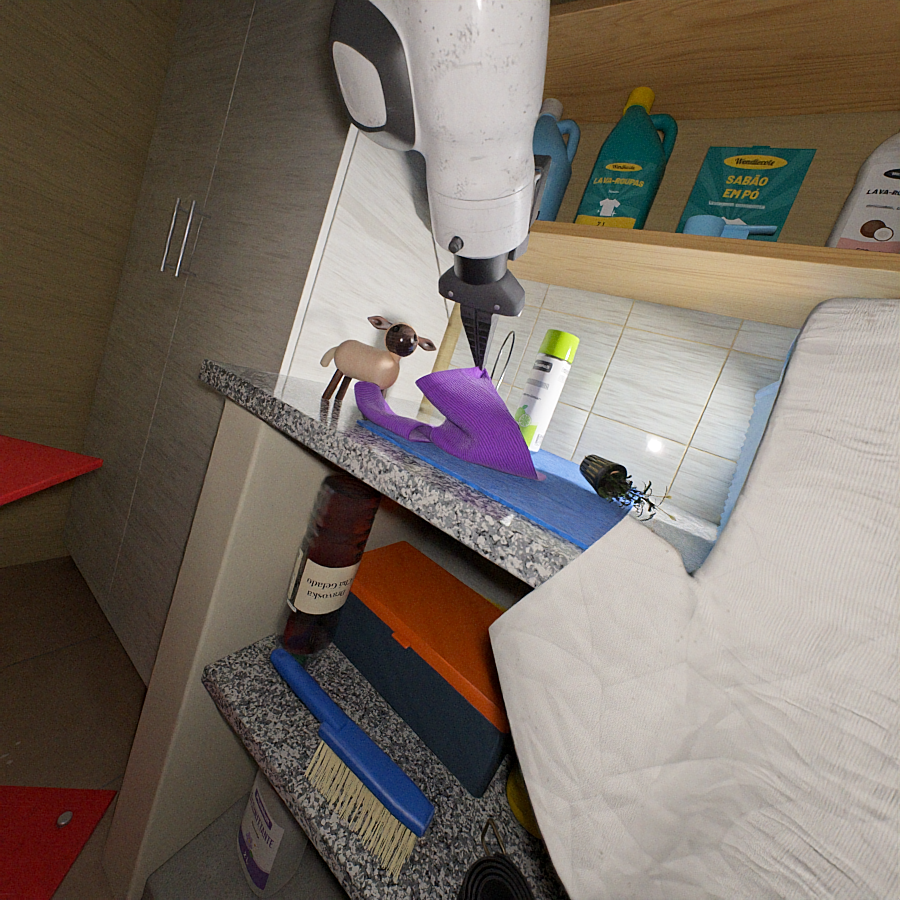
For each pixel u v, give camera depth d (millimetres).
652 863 187
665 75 668
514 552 254
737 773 185
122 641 853
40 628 923
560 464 674
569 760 203
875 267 423
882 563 170
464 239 293
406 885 373
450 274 366
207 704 547
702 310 700
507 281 355
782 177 562
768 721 180
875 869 158
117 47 887
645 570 212
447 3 190
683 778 185
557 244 646
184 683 511
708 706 187
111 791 678
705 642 193
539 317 869
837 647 171
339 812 408
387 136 269
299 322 624
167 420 812
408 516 856
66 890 566
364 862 379
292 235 633
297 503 554
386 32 223
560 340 629
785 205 559
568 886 190
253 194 700
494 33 196
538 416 643
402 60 228
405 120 253
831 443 196
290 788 418
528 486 392
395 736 516
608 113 790
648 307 756
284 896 597
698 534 498
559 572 231
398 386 903
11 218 847
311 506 581
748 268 511
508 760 540
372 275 715
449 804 457
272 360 639
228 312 717
